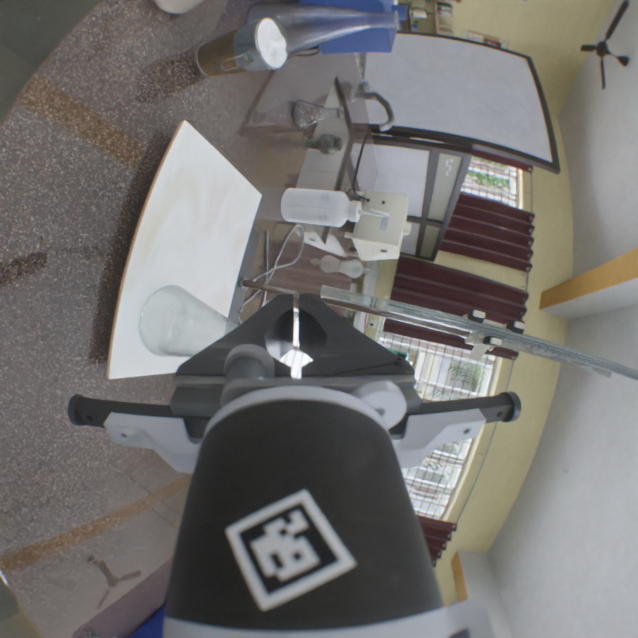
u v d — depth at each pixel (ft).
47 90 0.266
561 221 9.383
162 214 0.831
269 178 1.544
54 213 0.504
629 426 4.269
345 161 2.845
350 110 2.444
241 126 1.145
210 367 0.300
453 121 4.123
